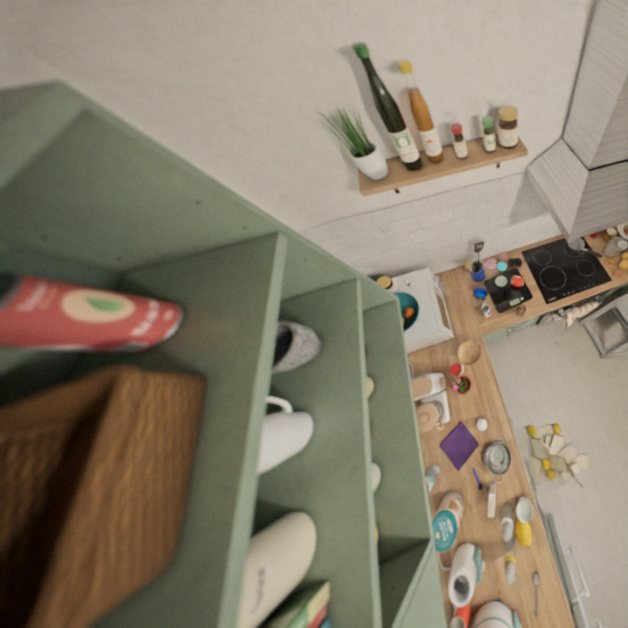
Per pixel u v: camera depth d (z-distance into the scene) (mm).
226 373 303
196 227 361
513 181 1018
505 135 702
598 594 1435
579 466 1725
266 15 420
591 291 1453
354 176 748
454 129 631
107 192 284
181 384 271
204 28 410
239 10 406
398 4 463
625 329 2231
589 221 800
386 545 545
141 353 317
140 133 257
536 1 531
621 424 1860
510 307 1382
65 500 238
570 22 589
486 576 884
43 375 288
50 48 376
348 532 393
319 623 338
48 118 197
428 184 879
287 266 505
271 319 347
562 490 1673
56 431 257
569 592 1040
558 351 2143
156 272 381
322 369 521
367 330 797
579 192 805
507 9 526
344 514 404
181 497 239
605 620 1386
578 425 1862
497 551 915
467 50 566
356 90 559
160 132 505
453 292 1466
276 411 482
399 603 402
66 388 225
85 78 412
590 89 675
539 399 1956
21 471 233
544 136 871
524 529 902
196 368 307
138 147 259
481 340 1317
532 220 1364
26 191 259
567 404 1935
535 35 587
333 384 505
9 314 221
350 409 482
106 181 275
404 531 556
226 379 299
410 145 632
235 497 243
